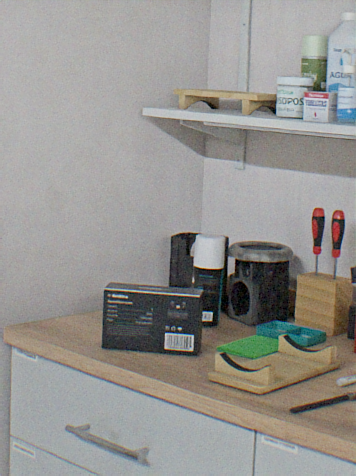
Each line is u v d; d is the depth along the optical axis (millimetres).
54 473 2068
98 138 2385
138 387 1883
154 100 2512
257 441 1722
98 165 2385
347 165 2348
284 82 2246
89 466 1998
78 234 2343
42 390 2104
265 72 2523
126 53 2446
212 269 2263
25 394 2140
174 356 2013
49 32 2282
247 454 1735
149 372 1898
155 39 2513
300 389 1829
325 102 2173
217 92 2375
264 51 2529
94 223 2377
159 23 2523
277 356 1987
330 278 2252
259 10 2546
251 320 2267
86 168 2359
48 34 2280
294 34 2470
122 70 2437
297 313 2277
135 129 2468
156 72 2517
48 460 2082
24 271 2233
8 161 2203
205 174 2634
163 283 2537
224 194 2588
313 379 1892
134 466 1914
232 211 2568
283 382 1834
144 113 2450
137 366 1933
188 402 1799
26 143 2237
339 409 1722
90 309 2368
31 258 2247
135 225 2469
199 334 2041
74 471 2027
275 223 2476
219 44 2627
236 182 2564
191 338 2022
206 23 2641
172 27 2555
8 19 2202
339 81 2228
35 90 2255
